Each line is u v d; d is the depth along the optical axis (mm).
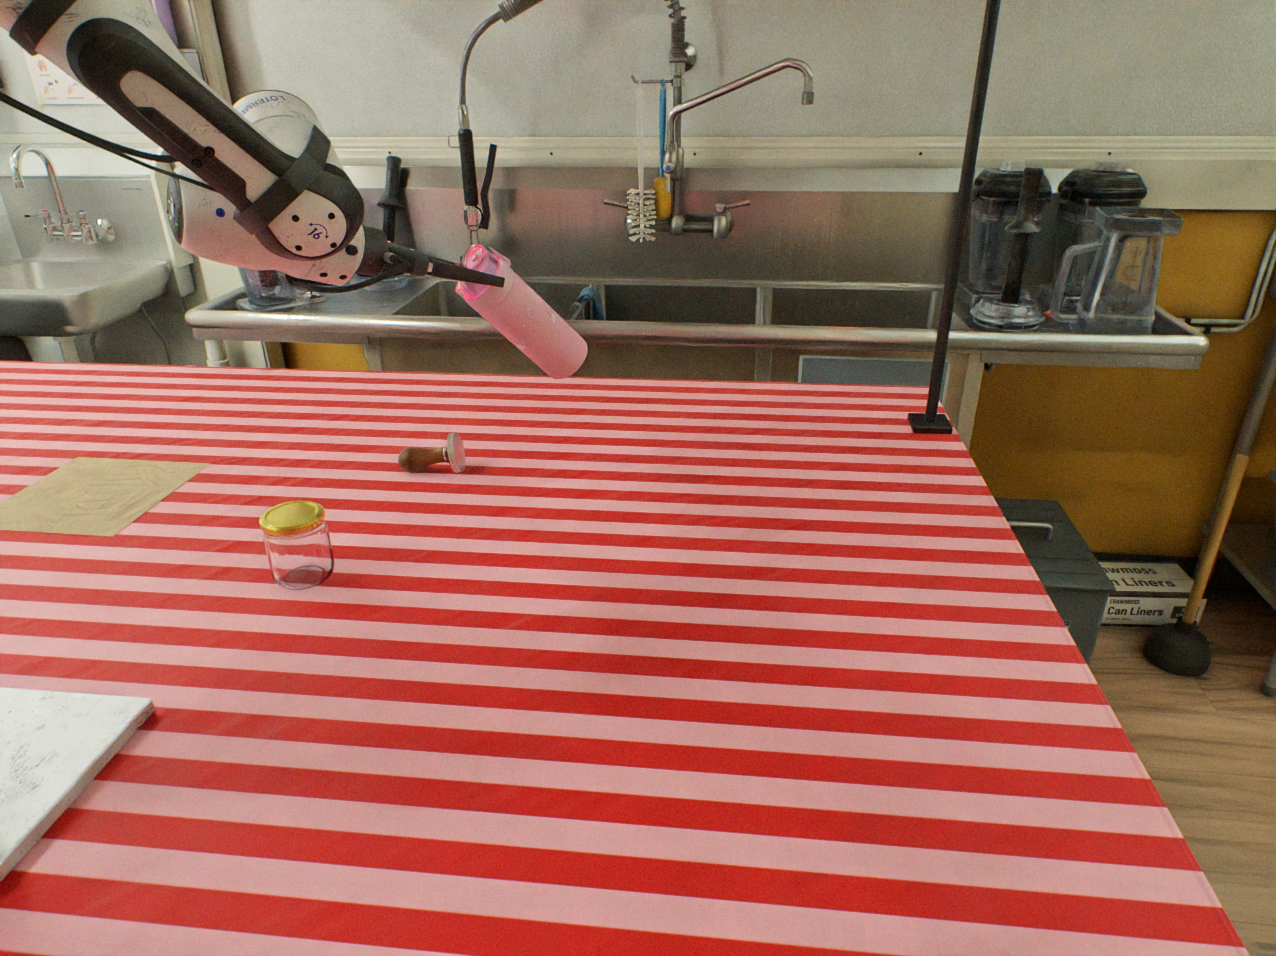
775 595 963
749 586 980
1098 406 2196
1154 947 581
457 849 660
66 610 953
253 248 855
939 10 1855
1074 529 2065
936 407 1367
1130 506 2304
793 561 1027
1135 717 1929
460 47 2012
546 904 616
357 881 635
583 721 785
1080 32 1840
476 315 2196
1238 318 2058
